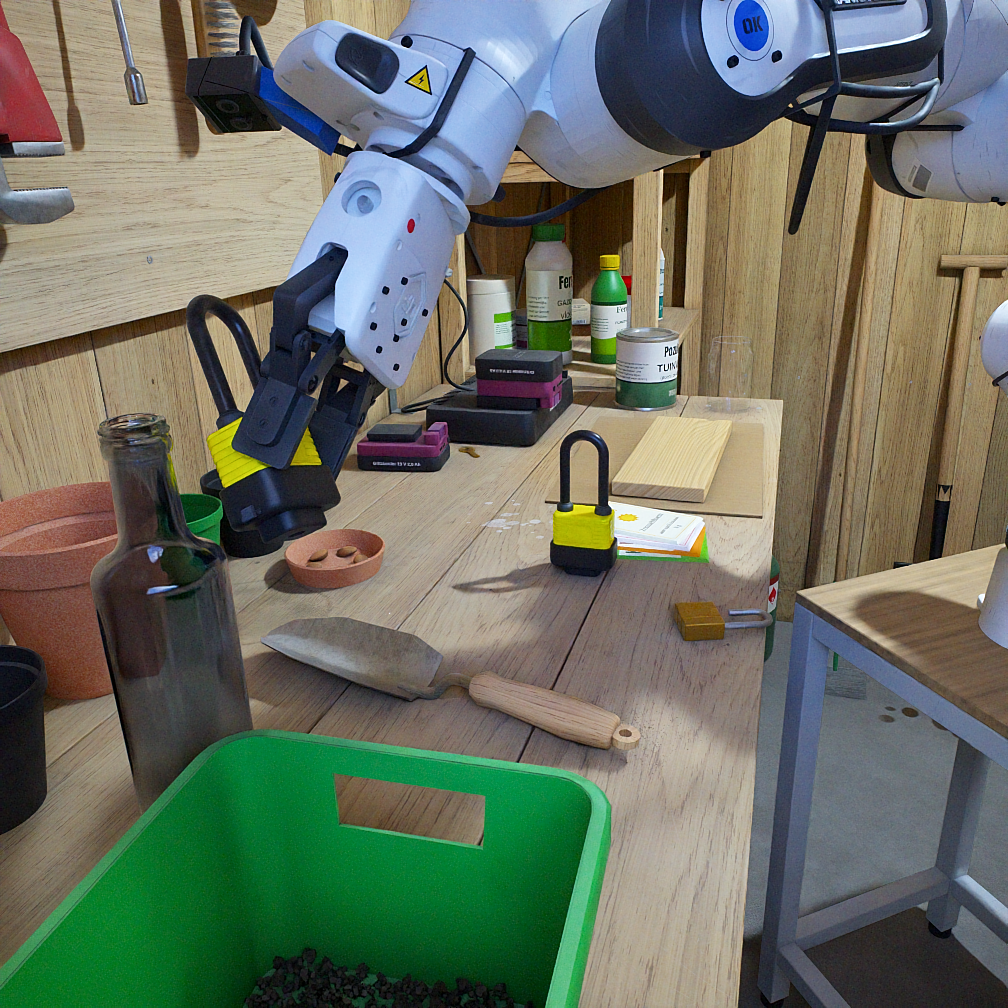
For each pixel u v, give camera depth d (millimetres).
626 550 903
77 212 749
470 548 926
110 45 769
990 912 1383
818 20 464
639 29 425
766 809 1811
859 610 1097
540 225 1581
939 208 2064
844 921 1375
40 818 552
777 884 1300
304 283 417
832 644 1101
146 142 821
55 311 735
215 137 917
